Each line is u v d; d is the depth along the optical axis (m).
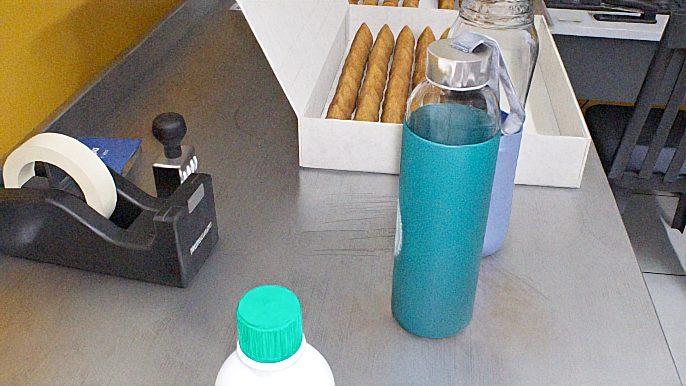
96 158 0.570
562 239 0.629
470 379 0.483
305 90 0.740
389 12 1.035
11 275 0.576
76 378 0.479
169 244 0.538
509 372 0.489
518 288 0.568
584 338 0.518
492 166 0.445
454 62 0.404
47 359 0.494
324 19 0.889
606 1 1.531
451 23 1.031
